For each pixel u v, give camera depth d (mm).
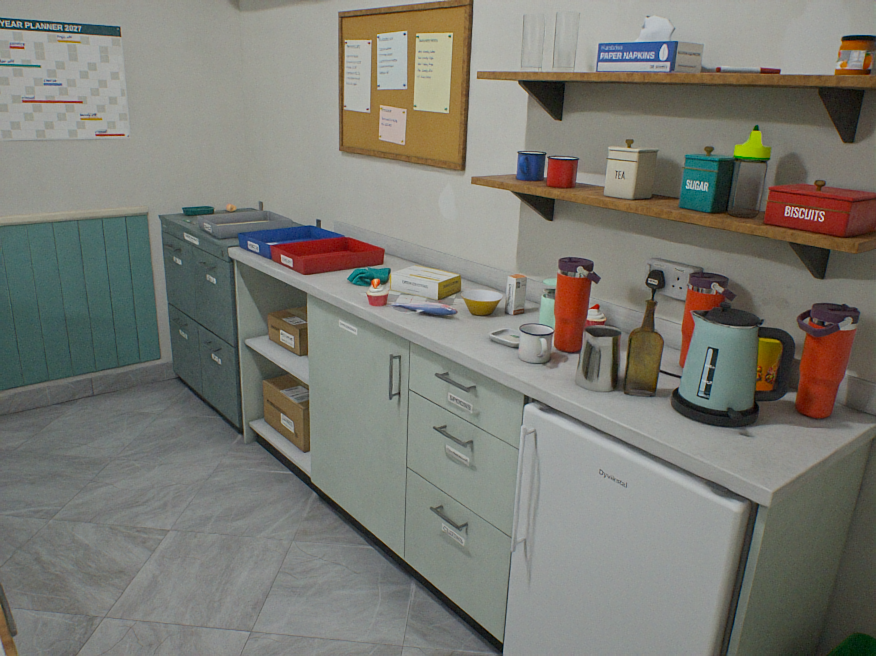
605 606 1587
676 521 1397
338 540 2544
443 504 2069
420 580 2336
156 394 3663
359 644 2072
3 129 3069
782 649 1567
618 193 1797
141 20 3299
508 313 2177
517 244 2343
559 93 2069
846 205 1365
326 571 2379
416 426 2106
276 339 2996
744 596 1346
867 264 1532
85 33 3166
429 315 2134
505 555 1887
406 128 2668
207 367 3397
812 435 1455
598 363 1613
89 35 3178
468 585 2043
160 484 2852
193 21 3445
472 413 1889
